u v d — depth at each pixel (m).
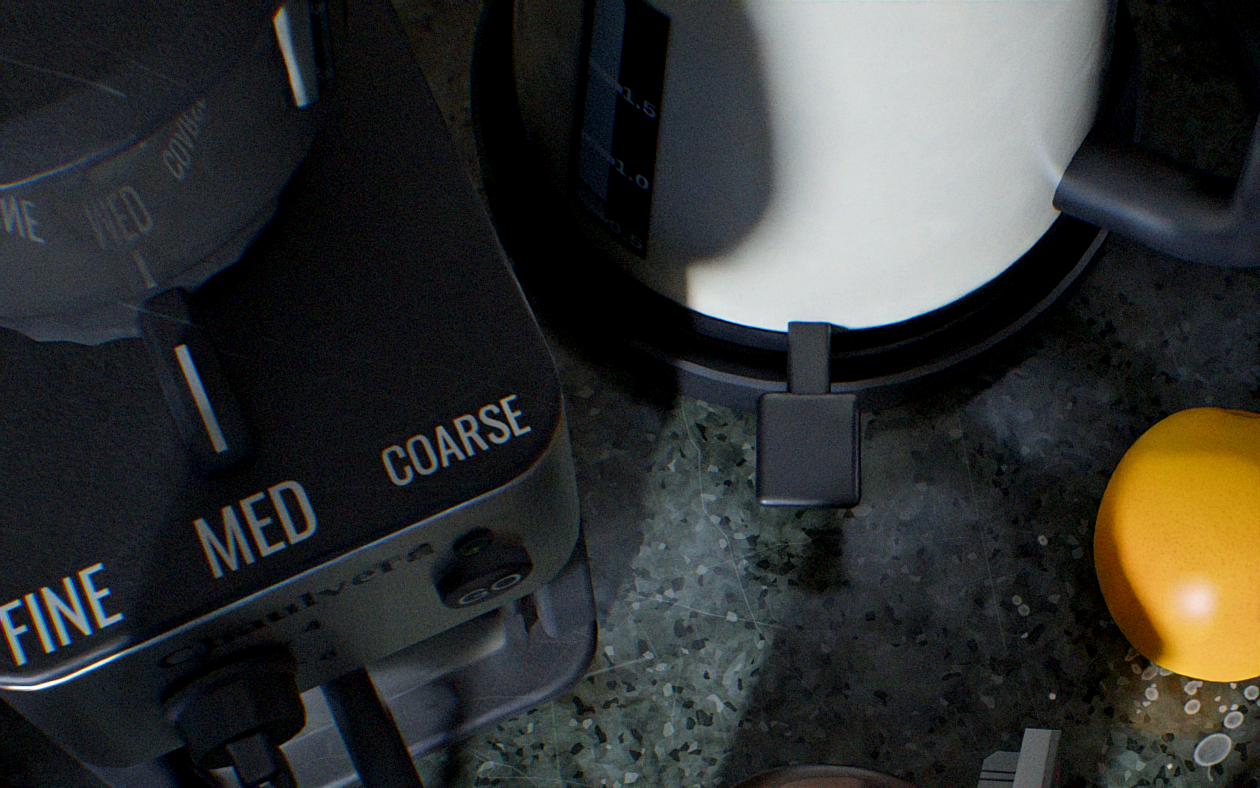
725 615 0.664
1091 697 0.668
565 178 0.629
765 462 0.632
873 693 0.663
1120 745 0.666
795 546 0.670
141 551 0.454
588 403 0.673
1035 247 0.661
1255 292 0.699
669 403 0.675
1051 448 0.683
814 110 0.546
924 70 0.537
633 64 0.552
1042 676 0.668
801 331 0.641
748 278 0.621
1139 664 0.672
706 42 0.529
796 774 0.579
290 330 0.467
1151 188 0.628
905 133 0.560
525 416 0.467
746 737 0.657
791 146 0.561
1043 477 0.681
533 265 0.659
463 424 0.466
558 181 0.635
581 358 0.676
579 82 0.579
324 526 0.459
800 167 0.569
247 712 0.488
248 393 0.463
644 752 0.653
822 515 0.673
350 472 0.462
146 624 0.451
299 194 0.471
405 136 0.478
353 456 0.462
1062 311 0.692
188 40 0.358
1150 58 0.713
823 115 0.548
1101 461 0.684
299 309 0.468
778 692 0.660
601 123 0.585
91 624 0.450
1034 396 0.686
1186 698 0.671
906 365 0.662
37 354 0.461
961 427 0.682
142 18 0.356
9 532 0.452
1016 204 0.622
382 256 0.472
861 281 0.623
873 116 0.550
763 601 0.666
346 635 0.510
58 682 0.454
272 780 0.487
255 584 0.456
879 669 0.665
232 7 0.360
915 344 0.669
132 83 0.355
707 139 0.566
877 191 0.582
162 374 0.451
